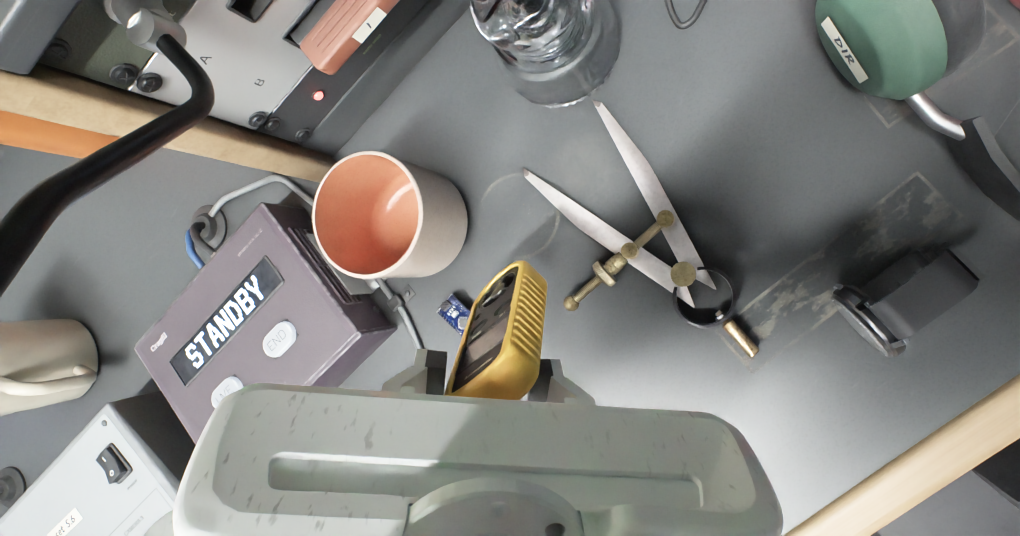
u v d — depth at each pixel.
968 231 0.332
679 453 0.210
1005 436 0.327
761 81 0.365
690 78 0.377
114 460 0.439
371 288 0.445
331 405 0.208
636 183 0.388
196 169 0.499
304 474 0.181
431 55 0.432
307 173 0.429
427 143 0.433
